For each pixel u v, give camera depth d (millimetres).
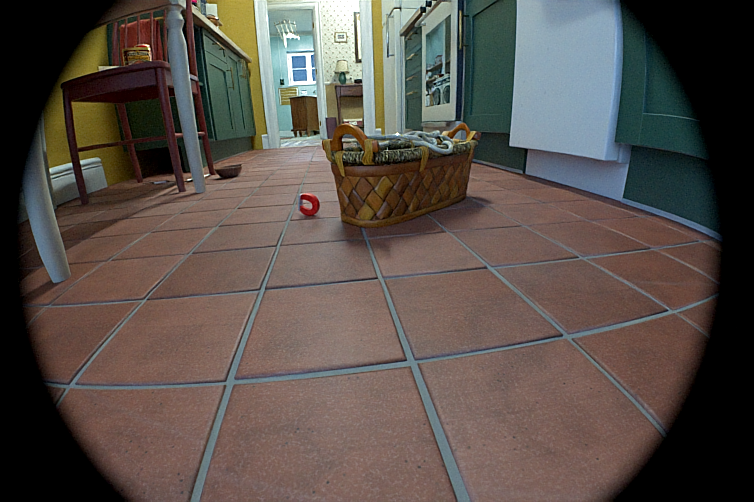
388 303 353
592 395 212
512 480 161
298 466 178
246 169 1610
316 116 7138
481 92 1284
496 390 226
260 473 173
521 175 1123
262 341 292
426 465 176
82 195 1006
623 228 551
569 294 348
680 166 556
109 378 241
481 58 1243
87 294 383
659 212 623
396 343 284
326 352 276
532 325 298
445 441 193
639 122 589
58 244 411
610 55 617
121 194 1143
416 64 2093
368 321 317
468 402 218
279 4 4381
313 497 160
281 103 8703
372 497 159
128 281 419
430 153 602
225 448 188
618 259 429
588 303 327
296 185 1090
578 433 184
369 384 241
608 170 769
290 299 364
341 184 601
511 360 255
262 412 217
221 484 165
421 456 182
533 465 168
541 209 688
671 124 511
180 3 821
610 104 648
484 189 904
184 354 276
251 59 2903
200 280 418
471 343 279
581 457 168
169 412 212
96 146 1082
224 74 2191
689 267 388
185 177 1475
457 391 228
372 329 305
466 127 804
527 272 406
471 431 195
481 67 1254
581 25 680
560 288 362
